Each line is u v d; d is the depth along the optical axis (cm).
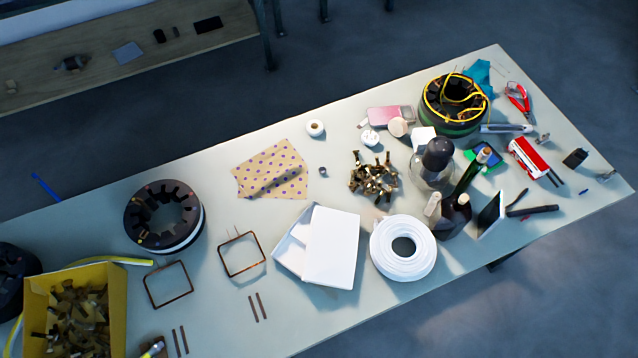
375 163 116.3
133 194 113.5
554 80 242.6
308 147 119.7
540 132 120.0
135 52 232.6
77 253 105.4
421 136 114.5
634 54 251.1
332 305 97.2
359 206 109.8
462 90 121.7
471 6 276.9
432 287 98.6
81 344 93.1
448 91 124.2
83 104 243.6
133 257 104.5
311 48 261.4
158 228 108.3
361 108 126.3
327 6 281.0
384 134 121.2
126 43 237.2
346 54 258.0
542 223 105.9
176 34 237.2
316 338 93.6
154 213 110.5
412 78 131.7
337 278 97.1
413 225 100.4
